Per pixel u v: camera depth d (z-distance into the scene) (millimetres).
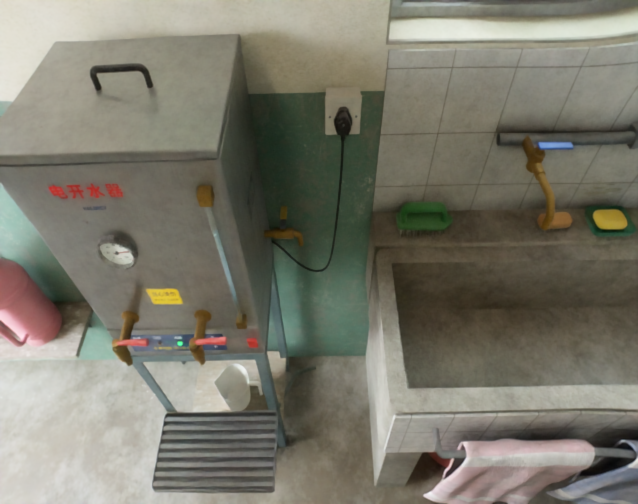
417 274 1144
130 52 776
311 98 940
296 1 794
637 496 1089
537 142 975
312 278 1426
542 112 959
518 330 1227
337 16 814
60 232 745
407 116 967
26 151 628
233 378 1618
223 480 1259
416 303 1247
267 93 931
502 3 885
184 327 984
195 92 699
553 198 868
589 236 1127
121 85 717
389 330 999
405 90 920
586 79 900
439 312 1265
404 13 895
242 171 810
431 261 1107
